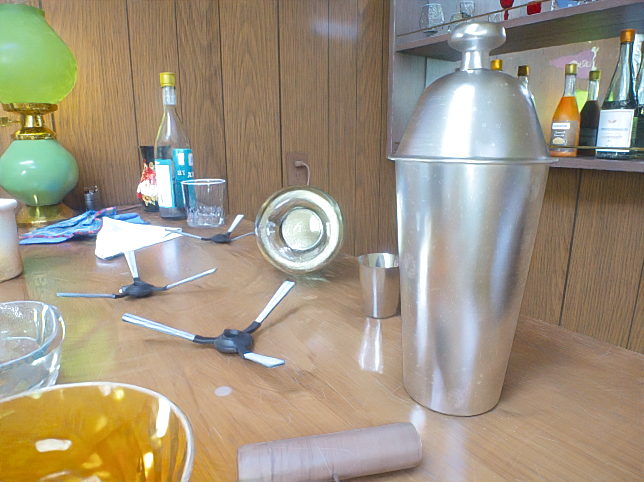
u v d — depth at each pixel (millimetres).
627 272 1060
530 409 250
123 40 979
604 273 1107
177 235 710
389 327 365
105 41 957
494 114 199
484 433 230
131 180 1054
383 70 1471
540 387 272
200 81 1107
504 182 200
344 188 1469
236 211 1243
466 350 229
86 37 932
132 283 479
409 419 244
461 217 208
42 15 763
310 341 341
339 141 1417
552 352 317
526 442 222
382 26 1431
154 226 748
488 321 224
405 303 251
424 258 227
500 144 197
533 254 1268
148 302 423
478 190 202
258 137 1239
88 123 971
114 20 959
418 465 208
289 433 233
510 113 200
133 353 321
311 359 313
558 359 306
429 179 212
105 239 646
